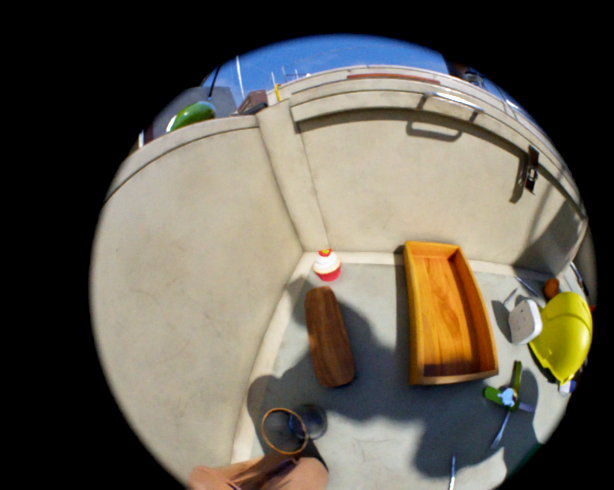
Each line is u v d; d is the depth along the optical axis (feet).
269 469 0.229
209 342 0.547
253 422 0.594
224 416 0.509
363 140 0.641
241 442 0.487
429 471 0.297
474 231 0.911
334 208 1.079
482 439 0.305
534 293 0.710
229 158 0.485
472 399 0.502
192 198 0.379
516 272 0.917
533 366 0.401
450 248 1.026
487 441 0.276
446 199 0.809
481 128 0.291
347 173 0.842
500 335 0.662
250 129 0.505
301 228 1.280
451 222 0.932
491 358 0.502
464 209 0.811
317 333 0.792
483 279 0.961
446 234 1.026
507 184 0.488
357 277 1.180
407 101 0.337
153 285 0.271
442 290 0.941
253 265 0.865
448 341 0.726
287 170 0.857
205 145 0.304
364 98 0.377
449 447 0.366
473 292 0.784
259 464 0.239
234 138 0.442
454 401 0.535
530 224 0.572
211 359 0.541
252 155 0.629
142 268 0.212
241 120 0.401
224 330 0.651
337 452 0.480
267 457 0.315
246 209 0.731
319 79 0.729
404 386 0.663
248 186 0.694
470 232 0.932
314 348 0.742
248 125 0.472
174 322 0.367
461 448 0.330
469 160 0.523
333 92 0.356
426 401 0.583
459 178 0.654
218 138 0.348
